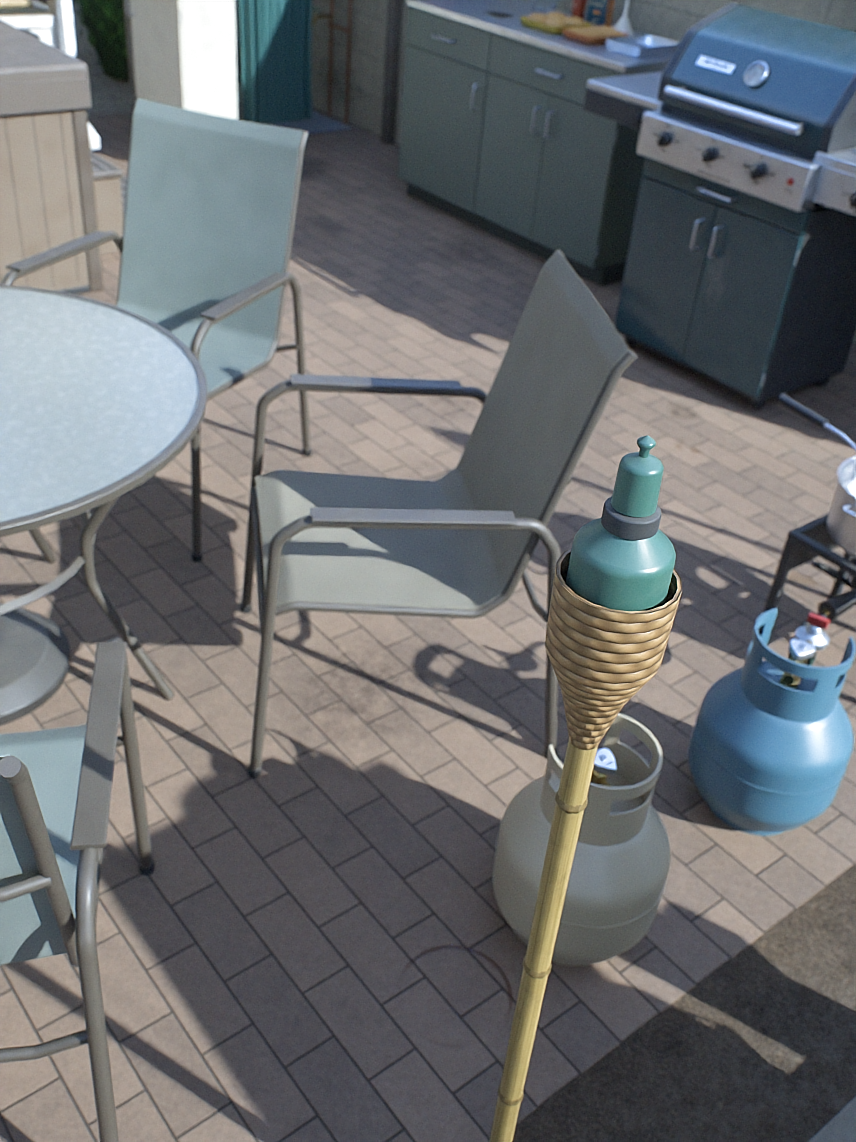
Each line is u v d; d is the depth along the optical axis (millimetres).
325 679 2732
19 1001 1985
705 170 3835
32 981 2018
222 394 3898
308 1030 1980
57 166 4195
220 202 3208
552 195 4978
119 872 2223
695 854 2373
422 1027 2001
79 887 1430
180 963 2068
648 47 4574
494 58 5004
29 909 1435
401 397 3986
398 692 2714
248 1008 2005
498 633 2931
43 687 2578
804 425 4045
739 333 3992
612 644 945
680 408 4083
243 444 3629
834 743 2275
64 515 1948
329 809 2395
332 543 2476
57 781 1841
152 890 2194
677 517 3468
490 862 2313
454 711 2674
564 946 2016
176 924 2135
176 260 3298
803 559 2945
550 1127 1874
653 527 920
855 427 4062
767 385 4016
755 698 2278
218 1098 1870
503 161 5152
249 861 2268
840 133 3539
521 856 1999
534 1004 1291
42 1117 1826
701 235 3993
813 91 3572
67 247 3128
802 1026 2064
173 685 2674
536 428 2373
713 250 3973
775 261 3793
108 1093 1554
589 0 5043
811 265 3810
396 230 5406
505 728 2640
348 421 3811
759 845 2408
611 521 921
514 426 2486
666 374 4311
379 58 6513
